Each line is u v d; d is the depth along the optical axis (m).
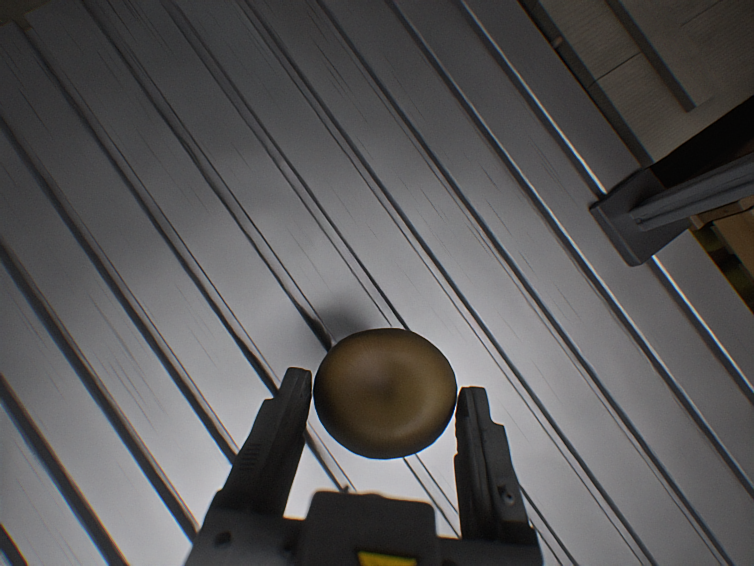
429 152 0.344
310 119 0.332
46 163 0.310
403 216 0.333
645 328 0.338
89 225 0.308
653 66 0.469
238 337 0.320
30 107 0.313
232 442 0.312
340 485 0.313
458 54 0.350
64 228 0.306
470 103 0.346
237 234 0.317
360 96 0.338
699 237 0.676
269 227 0.320
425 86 0.344
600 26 0.471
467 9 0.356
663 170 0.753
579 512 0.317
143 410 0.298
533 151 0.346
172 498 0.302
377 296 0.334
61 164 0.311
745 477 0.333
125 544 0.287
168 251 0.311
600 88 0.463
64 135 0.313
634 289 0.341
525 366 0.326
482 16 0.356
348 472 0.305
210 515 0.117
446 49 0.349
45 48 0.331
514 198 0.340
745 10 0.490
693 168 0.759
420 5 0.351
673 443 0.330
